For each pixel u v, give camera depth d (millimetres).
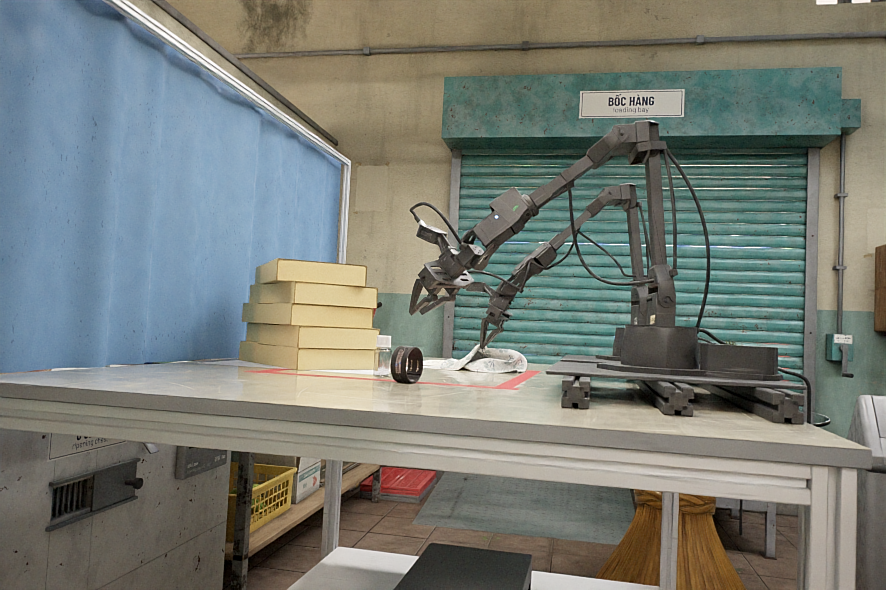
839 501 718
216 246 1702
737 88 4000
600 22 4539
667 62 4439
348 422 829
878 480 2291
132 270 1386
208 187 1649
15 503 1358
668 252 4314
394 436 826
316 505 2933
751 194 4239
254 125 1825
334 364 1501
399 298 4693
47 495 1440
